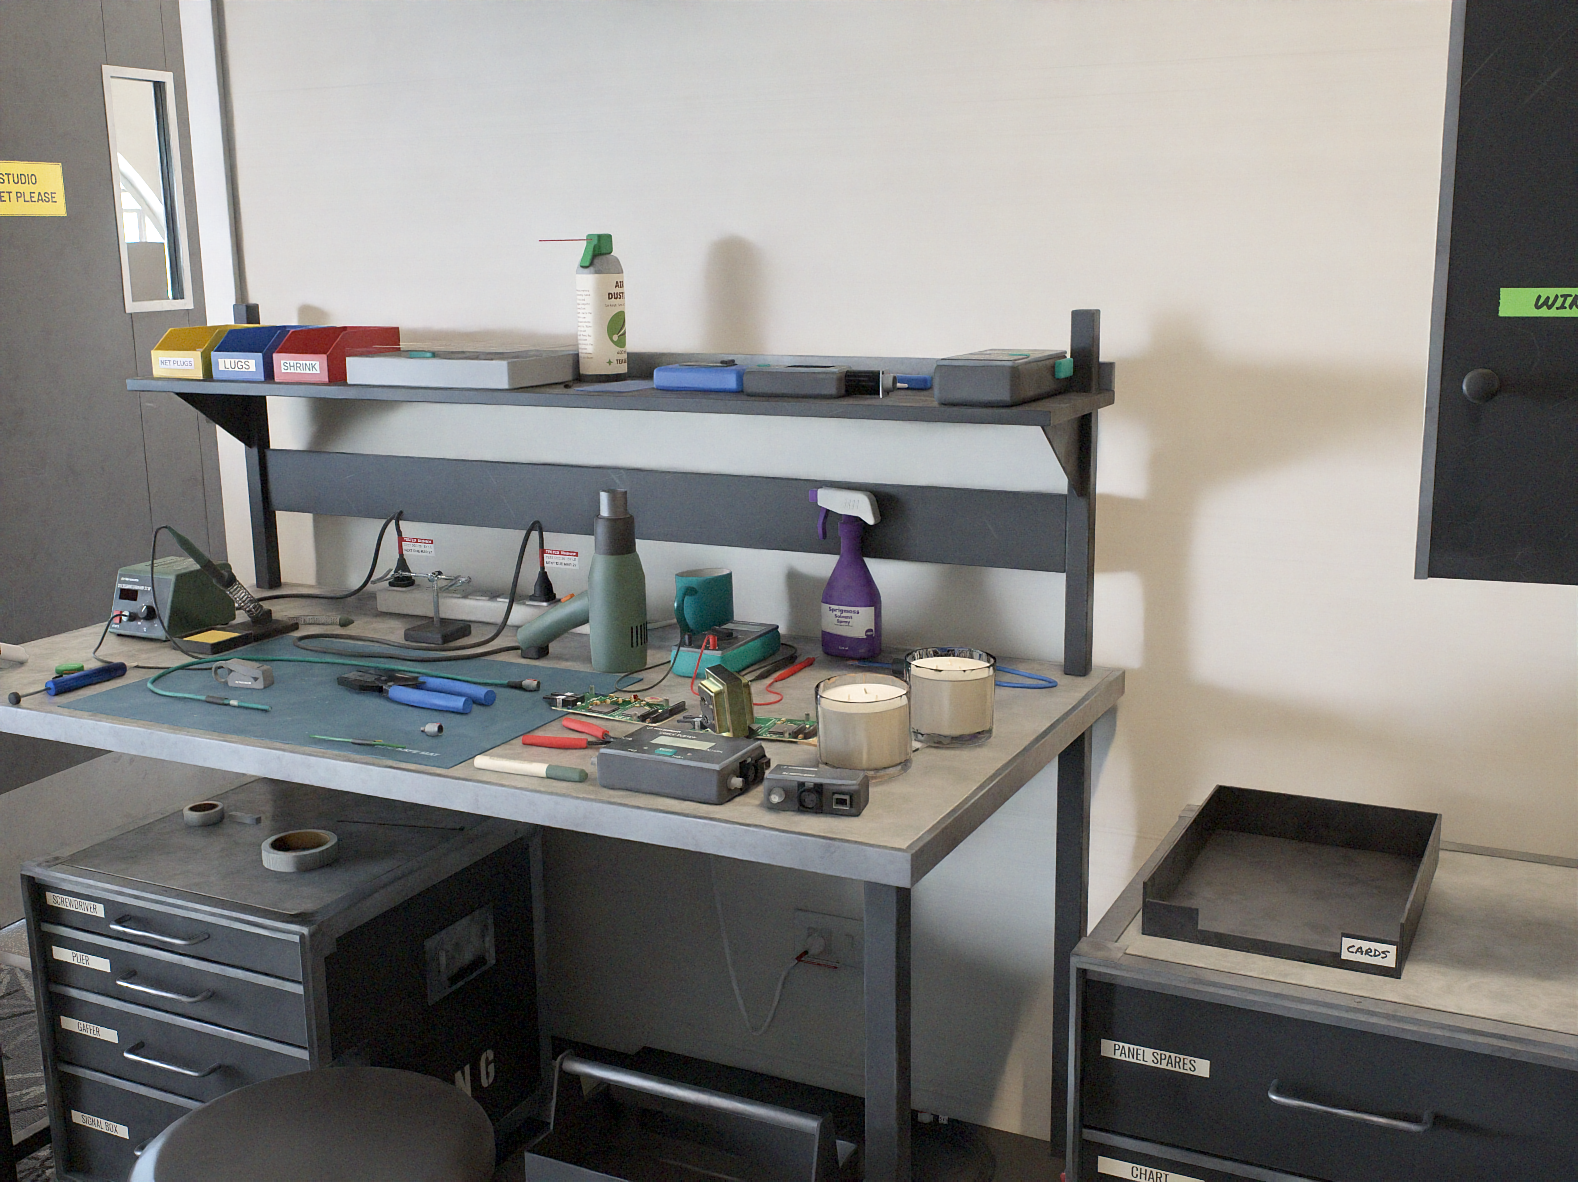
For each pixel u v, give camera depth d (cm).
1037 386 193.7
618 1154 228.1
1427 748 202.2
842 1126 235.1
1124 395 210.5
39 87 349.7
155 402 386.2
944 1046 241.0
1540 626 193.8
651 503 237.0
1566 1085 150.6
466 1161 152.3
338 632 242.1
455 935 232.5
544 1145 215.1
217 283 272.9
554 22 236.8
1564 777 195.8
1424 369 194.0
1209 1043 165.3
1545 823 197.8
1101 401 202.6
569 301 244.8
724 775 165.8
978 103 211.5
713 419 237.8
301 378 236.9
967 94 211.9
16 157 345.5
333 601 262.9
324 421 270.4
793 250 227.1
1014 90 209.1
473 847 234.6
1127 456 211.8
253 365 240.4
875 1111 165.0
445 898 230.1
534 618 241.8
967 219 215.2
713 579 228.1
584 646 231.6
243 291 272.7
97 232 366.8
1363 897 181.5
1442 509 148.7
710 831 162.2
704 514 233.5
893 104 216.6
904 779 173.5
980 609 225.1
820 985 248.6
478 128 246.0
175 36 384.2
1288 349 200.4
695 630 229.0
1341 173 193.8
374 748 186.1
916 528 219.3
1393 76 189.3
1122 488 212.9
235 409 264.1
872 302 223.4
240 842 235.4
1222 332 203.5
